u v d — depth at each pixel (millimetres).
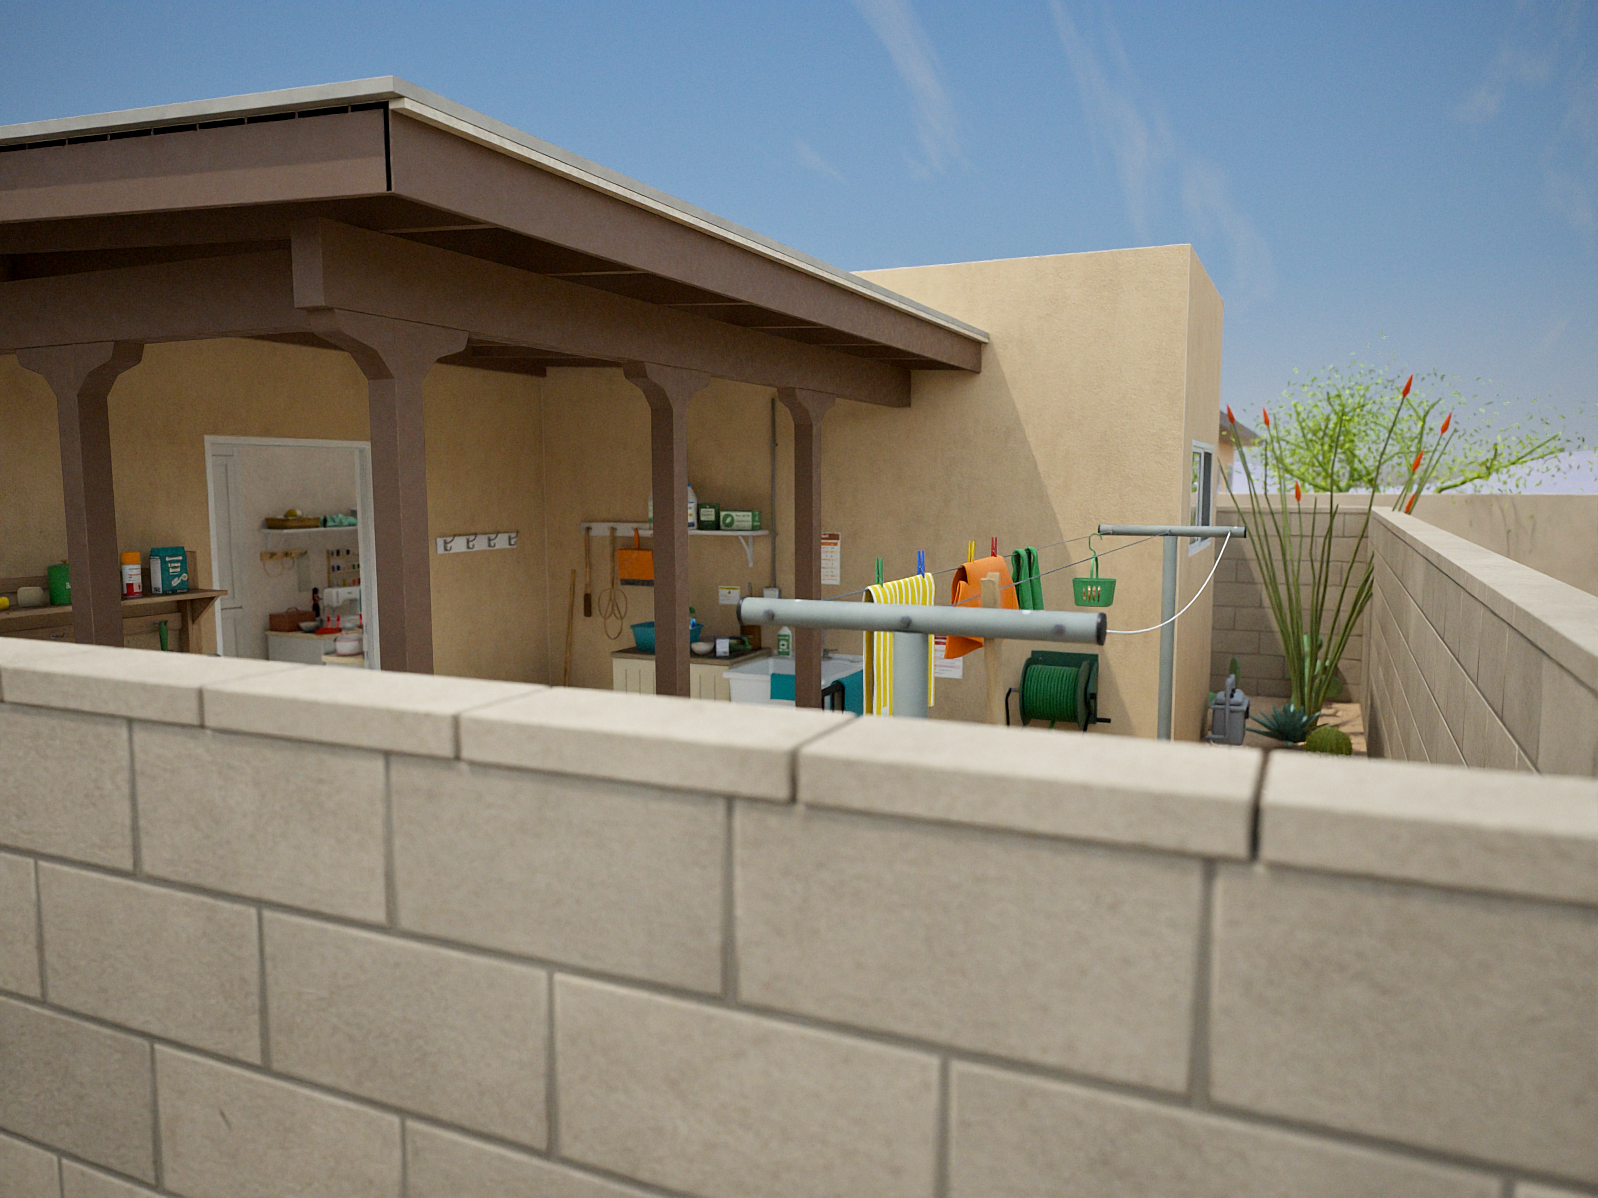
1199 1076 866
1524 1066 772
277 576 8427
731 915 1028
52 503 4303
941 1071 956
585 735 1067
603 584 6903
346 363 5560
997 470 5816
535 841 1111
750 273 3463
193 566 4779
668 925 1056
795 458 4896
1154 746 980
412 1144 1224
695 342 3921
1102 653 5687
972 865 924
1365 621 8918
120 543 4554
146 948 1381
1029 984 914
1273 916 830
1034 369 5686
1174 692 5560
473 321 2903
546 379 6926
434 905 1176
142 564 4643
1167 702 5093
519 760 1103
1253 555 9624
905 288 5923
